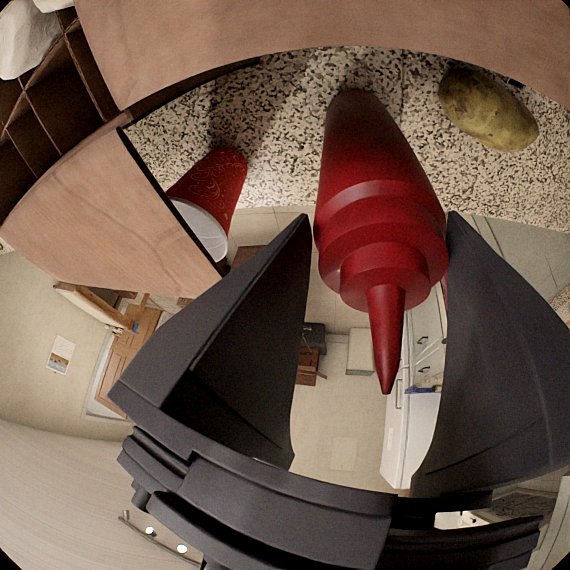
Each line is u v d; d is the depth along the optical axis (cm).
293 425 257.6
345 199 7.1
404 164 6.9
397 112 15.1
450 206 21.6
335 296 226.1
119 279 15.5
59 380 163.8
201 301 5.6
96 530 47.5
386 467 146.8
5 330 104.4
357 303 8.0
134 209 7.8
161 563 47.9
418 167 7.2
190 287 14.0
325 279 8.7
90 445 167.5
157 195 7.0
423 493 5.1
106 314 187.3
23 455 60.2
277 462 8.0
